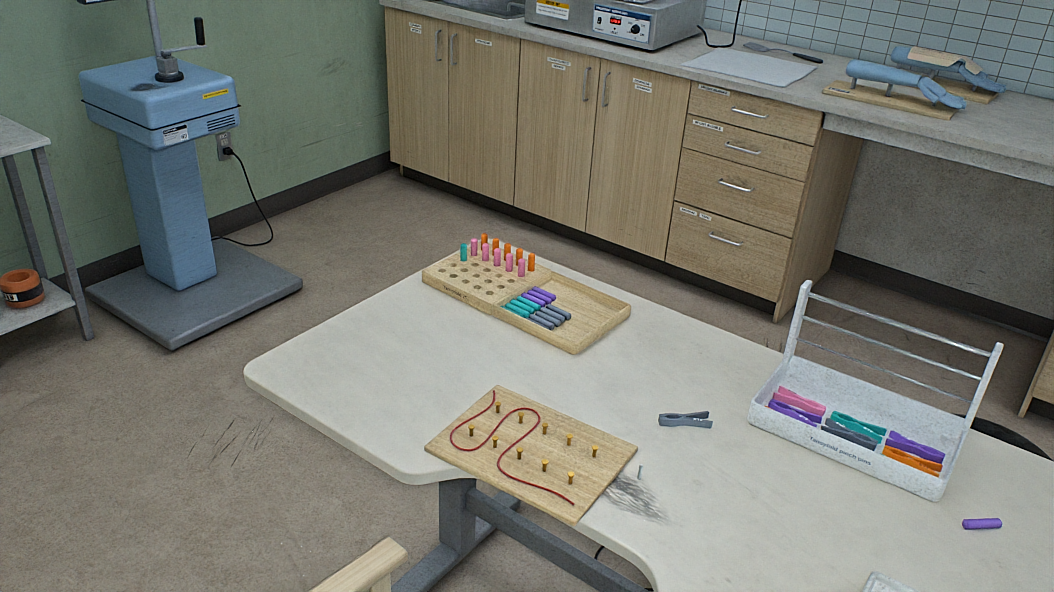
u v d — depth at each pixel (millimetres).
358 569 1378
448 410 1553
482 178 3999
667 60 3213
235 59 3529
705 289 3567
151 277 3338
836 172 3294
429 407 1558
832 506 1387
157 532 2311
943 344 3291
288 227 3885
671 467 1449
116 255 3403
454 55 3804
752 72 3112
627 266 3713
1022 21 2967
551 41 3429
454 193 4258
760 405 1525
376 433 1490
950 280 3470
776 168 3083
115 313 3163
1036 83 3015
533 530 2031
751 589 1235
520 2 4052
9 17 2793
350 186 4300
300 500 2436
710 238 3370
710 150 3216
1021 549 1325
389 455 1443
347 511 2408
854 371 3109
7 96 2873
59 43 2947
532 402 1565
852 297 3570
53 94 2991
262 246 3720
